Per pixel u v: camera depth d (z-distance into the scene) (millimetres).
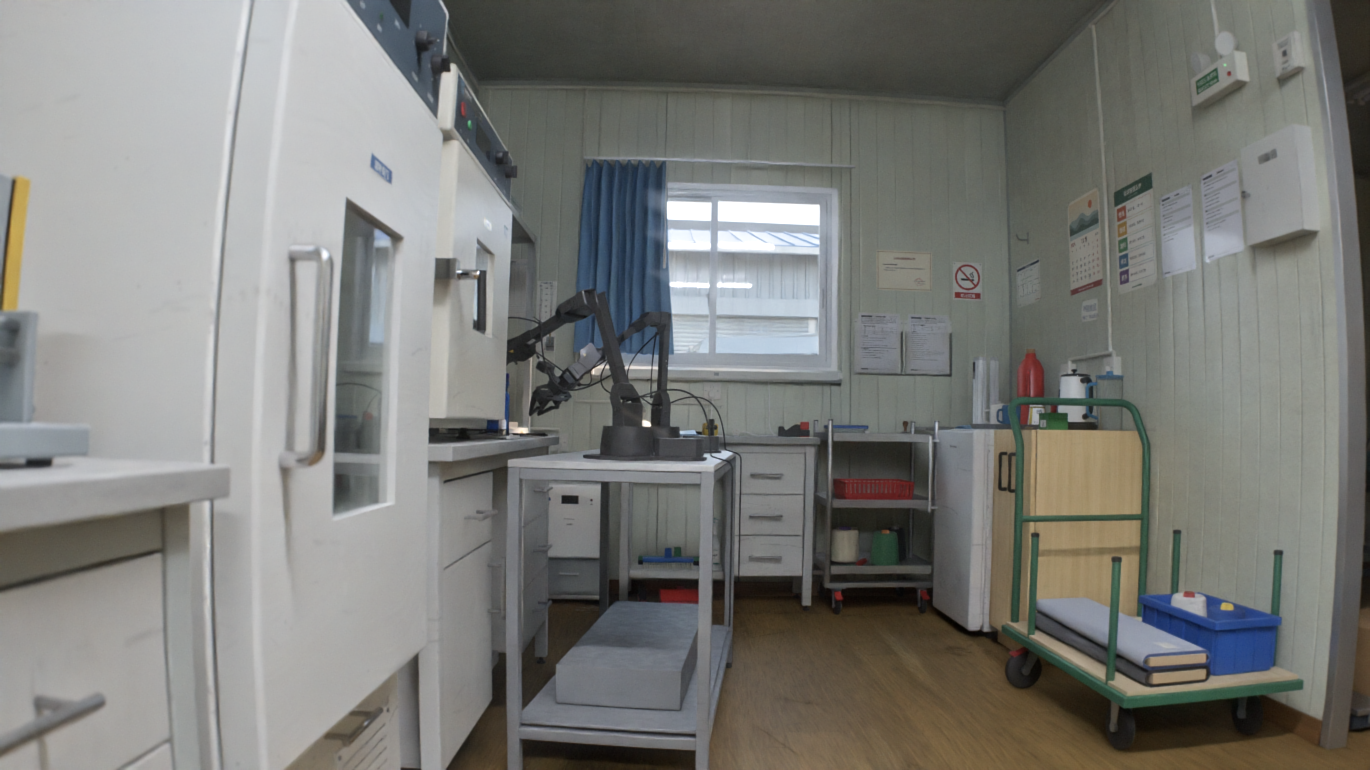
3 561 460
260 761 778
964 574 3352
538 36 3754
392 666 1198
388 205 1159
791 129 4316
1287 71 2083
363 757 1195
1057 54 3680
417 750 1552
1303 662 2038
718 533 4220
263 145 802
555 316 2219
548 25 3643
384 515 1176
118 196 790
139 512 621
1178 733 2128
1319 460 2036
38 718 479
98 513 522
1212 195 2542
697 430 4235
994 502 3264
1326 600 1971
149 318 787
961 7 3365
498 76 4214
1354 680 2129
